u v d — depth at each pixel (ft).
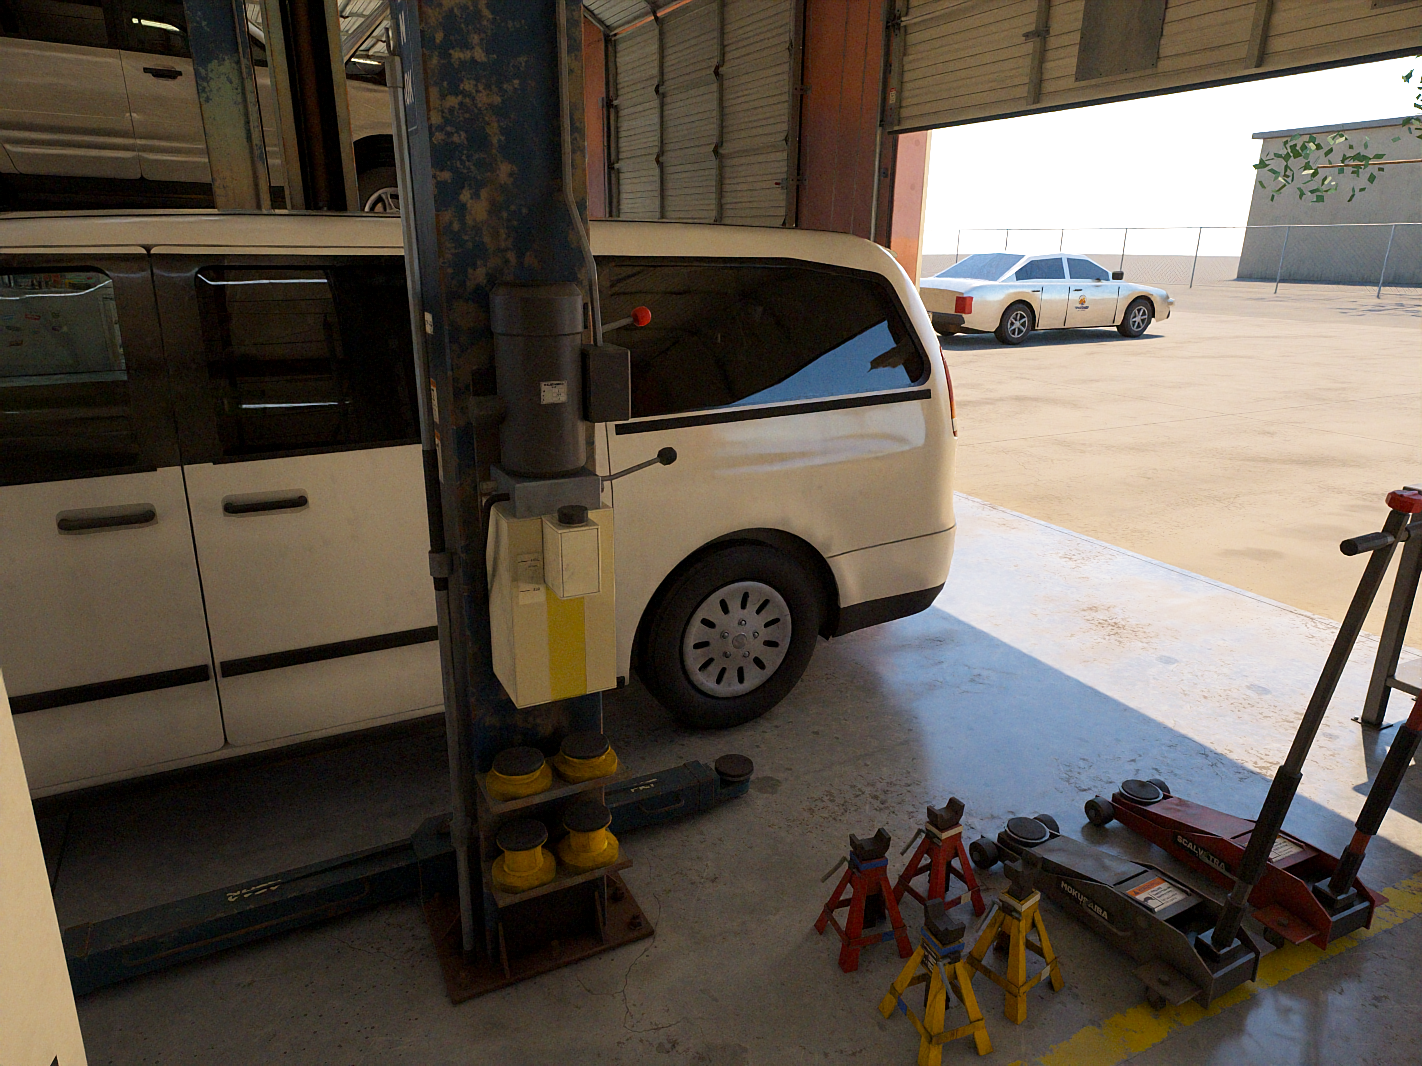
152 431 7.613
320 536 8.207
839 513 10.758
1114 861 8.053
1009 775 10.145
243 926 7.514
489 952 7.363
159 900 8.180
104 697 7.799
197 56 18.063
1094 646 13.378
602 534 6.043
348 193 14.714
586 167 6.039
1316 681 12.435
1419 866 8.842
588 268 5.939
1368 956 7.732
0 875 1.916
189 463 7.728
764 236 10.276
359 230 8.446
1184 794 9.866
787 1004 7.110
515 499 5.750
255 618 8.149
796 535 10.905
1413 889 8.529
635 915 7.760
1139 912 7.383
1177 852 8.700
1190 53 14.207
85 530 7.465
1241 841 8.251
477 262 5.891
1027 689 12.076
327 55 14.847
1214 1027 7.002
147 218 7.932
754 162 25.492
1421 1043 6.936
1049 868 8.205
